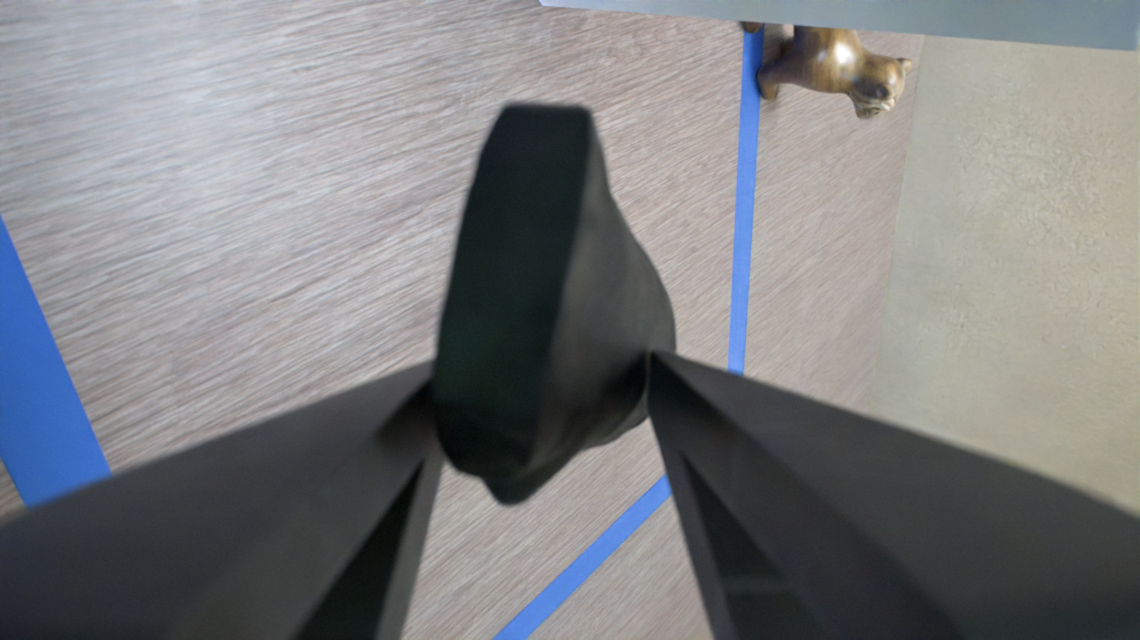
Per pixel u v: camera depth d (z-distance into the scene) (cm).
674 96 38.4
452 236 29.9
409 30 25.9
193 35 20.9
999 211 82.1
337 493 6.9
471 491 35.1
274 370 25.7
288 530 5.9
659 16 35.8
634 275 10.4
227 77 21.9
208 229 22.7
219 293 23.5
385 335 28.8
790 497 6.5
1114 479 85.3
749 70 43.1
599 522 44.6
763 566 8.8
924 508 5.7
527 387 7.3
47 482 21.2
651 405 11.6
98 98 19.6
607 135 35.3
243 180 23.1
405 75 26.3
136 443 22.8
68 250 20.1
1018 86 76.6
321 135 24.6
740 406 8.4
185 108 21.3
